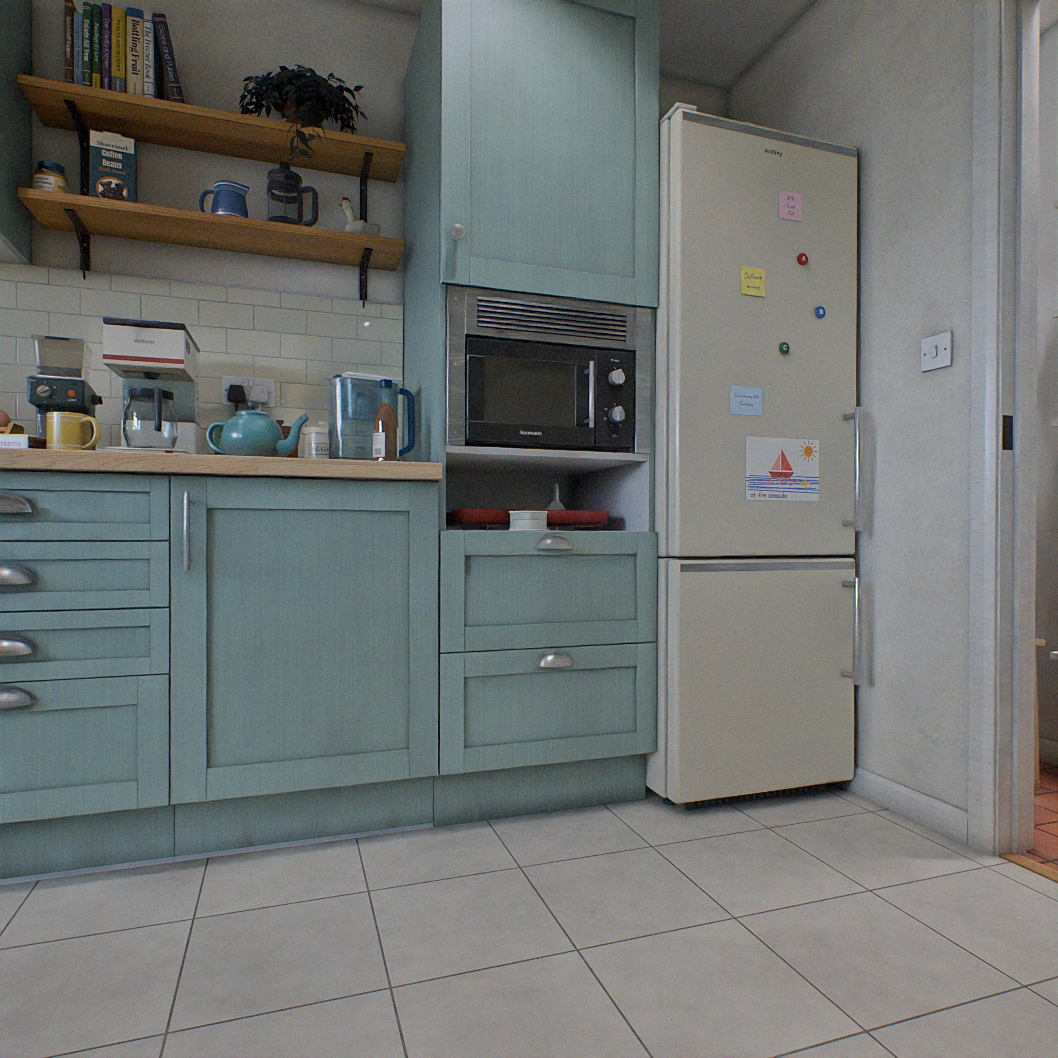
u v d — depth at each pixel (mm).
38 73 1948
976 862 1613
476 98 1760
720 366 1876
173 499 1538
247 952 1258
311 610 1640
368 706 1684
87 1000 1128
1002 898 1454
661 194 1914
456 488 2315
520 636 1798
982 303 1664
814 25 2220
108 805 1502
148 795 1526
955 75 1751
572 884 1505
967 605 1718
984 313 1659
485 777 1837
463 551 1748
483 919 1368
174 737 1542
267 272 2142
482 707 1775
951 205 1761
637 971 1208
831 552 1999
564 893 1468
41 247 1953
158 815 1591
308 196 2179
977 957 1251
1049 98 2324
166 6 2049
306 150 2071
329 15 2196
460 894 1462
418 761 1715
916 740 1856
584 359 1861
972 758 1686
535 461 1971
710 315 1865
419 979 1184
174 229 1957
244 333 2114
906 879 1532
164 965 1220
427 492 1718
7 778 1450
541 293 1811
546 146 1821
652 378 1937
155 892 1466
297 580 1630
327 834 1710
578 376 1856
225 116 1918
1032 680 1677
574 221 1847
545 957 1247
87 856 1546
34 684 1457
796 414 1956
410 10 2255
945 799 1774
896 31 1921
